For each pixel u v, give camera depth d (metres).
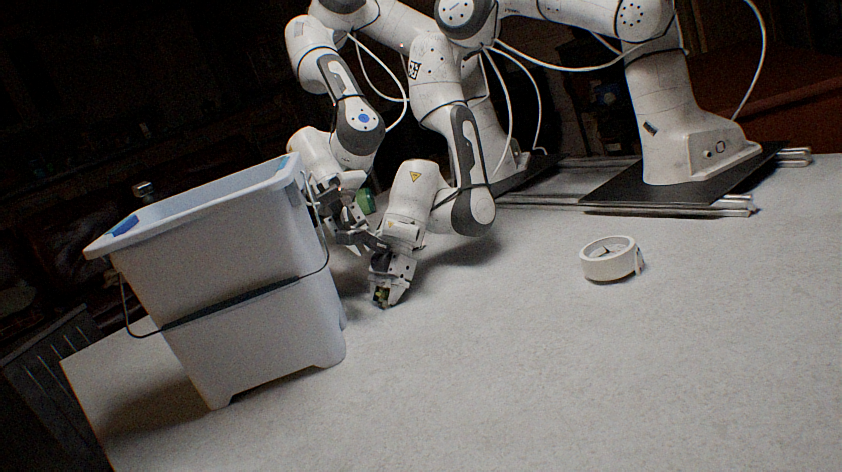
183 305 1.021
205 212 0.959
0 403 2.239
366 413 0.921
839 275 0.838
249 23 7.645
